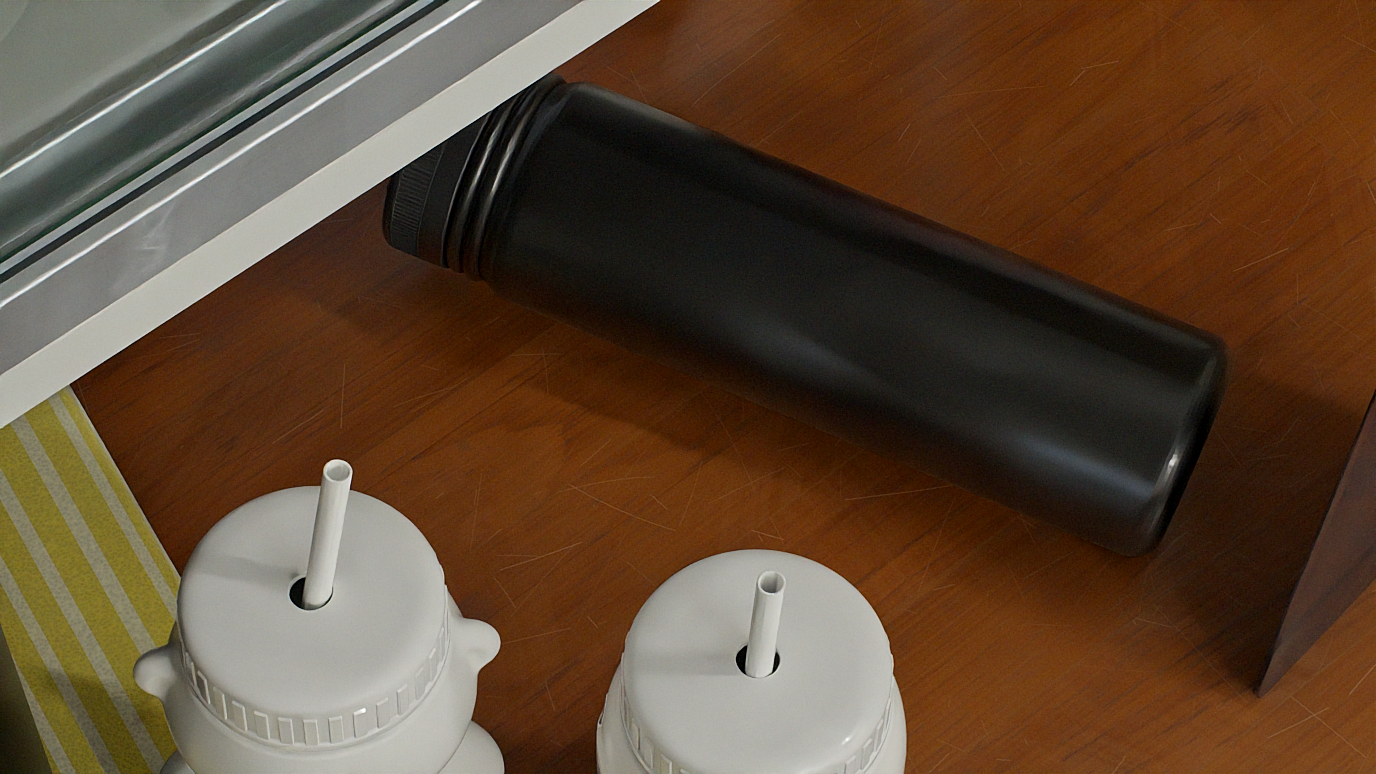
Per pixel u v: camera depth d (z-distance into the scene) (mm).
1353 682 1056
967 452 1039
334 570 871
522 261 1055
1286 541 1083
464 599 1070
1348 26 1193
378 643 874
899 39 1188
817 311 1035
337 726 872
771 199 1046
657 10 1194
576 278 1052
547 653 1060
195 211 683
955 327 1031
